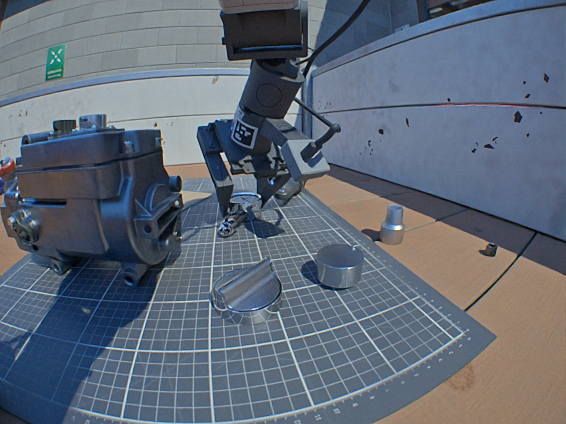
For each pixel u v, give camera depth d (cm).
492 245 20.3
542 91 19.8
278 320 14.0
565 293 10.4
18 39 89.9
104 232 12.5
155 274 17.6
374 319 13.8
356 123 66.2
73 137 10.2
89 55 141.2
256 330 12.9
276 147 30.3
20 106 45.4
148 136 16.1
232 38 17.9
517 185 25.8
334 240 26.1
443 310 13.5
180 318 13.0
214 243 24.6
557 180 19.3
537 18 16.8
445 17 32.3
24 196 9.8
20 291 8.9
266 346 11.6
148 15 156.3
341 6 228.8
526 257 17.8
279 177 30.9
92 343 8.4
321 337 12.5
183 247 23.1
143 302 13.7
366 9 241.6
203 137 28.0
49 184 10.3
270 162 28.0
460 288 15.8
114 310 12.0
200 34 182.4
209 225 29.4
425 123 43.0
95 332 9.4
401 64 46.5
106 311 11.6
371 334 12.4
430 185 43.3
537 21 17.0
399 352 10.6
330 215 33.9
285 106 23.6
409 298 15.5
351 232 28.1
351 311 14.8
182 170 71.4
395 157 52.6
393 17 252.6
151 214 14.4
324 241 25.9
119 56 155.6
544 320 9.1
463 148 35.2
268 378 9.3
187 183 52.5
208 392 7.9
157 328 11.6
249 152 26.9
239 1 13.7
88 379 5.9
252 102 22.6
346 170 71.9
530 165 23.5
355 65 62.9
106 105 64.9
